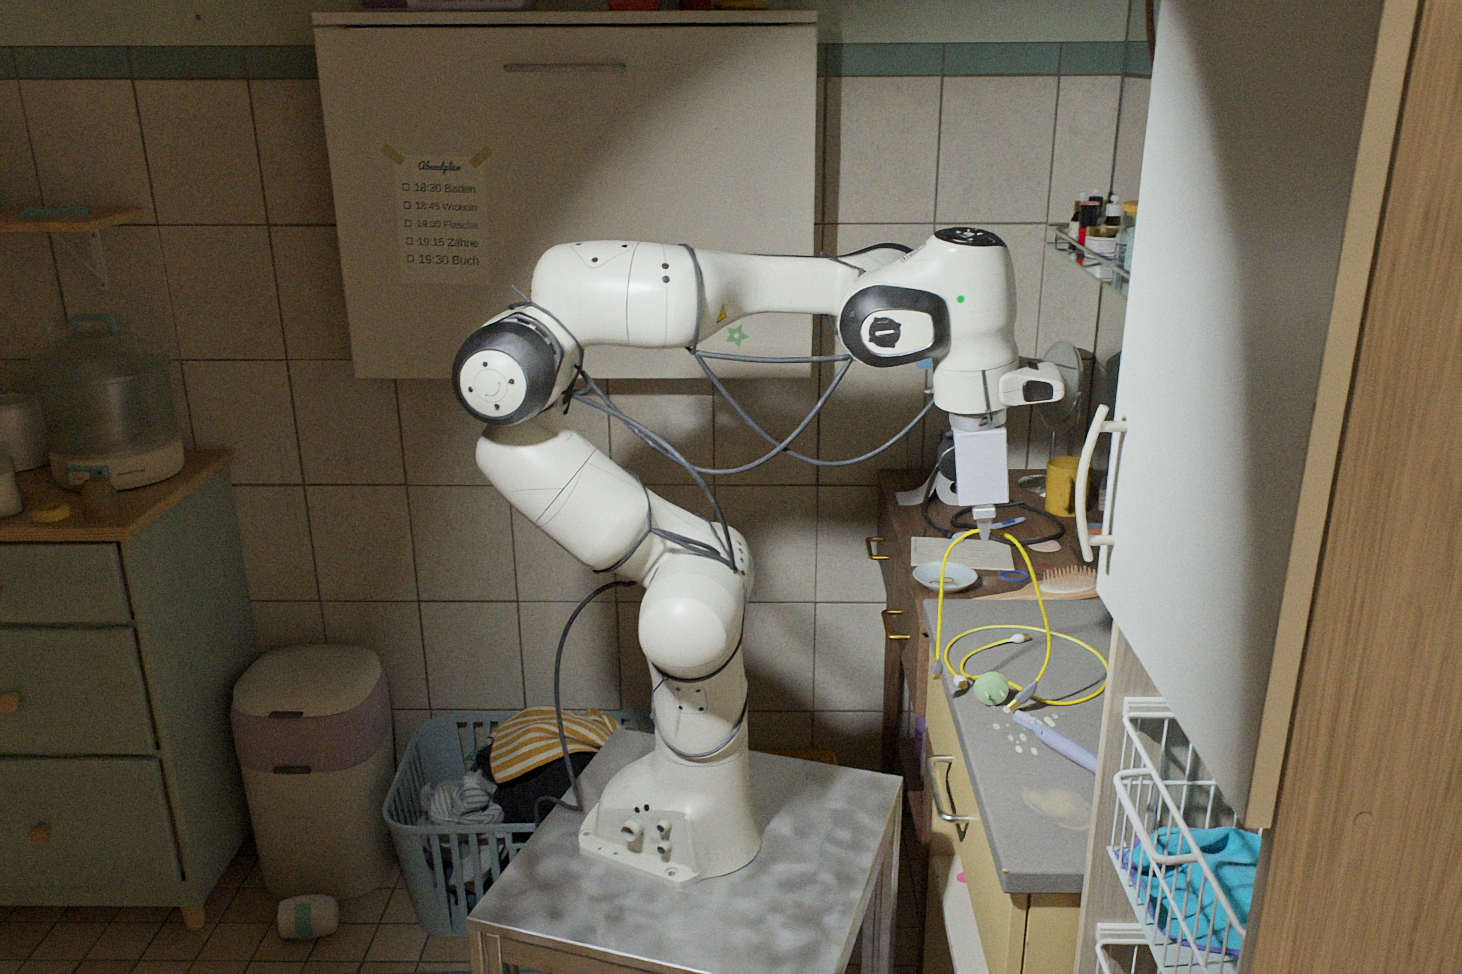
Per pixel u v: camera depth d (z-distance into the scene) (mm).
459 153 1996
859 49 2108
